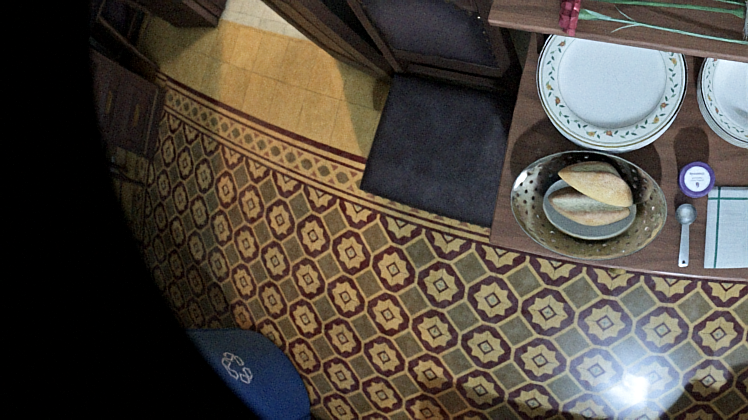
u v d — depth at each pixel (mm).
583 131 835
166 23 1852
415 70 1336
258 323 1306
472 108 1264
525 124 919
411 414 1238
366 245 1514
